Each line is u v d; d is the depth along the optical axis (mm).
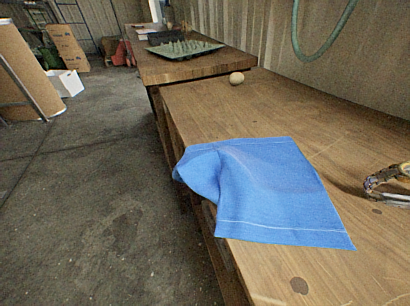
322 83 681
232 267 839
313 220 297
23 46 2537
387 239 279
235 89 742
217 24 1340
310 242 273
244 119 559
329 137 459
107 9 5322
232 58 961
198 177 364
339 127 486
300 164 388
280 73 858
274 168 385
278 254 267
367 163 387
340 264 257
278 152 424
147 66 954
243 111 598
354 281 244
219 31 1335
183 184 1369
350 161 394
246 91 718
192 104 668
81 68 4407
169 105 674
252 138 473
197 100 691
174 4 2251
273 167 388
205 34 1576
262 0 876
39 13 5098
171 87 811
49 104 2761
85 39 5271
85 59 4480
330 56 639
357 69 580
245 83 781
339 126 490
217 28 1352
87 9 5239
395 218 301
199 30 1686
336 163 392
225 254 810
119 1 5311
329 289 239
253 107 613
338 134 465
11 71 2356
